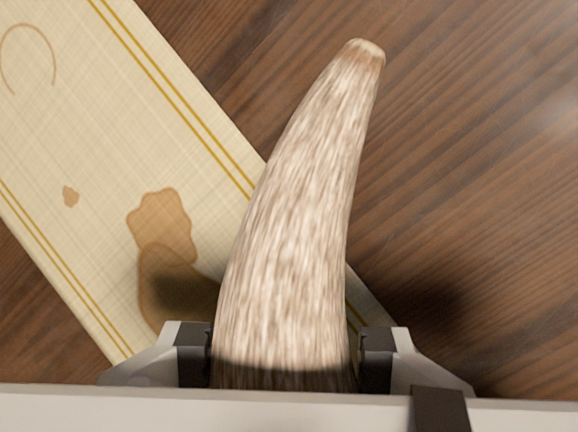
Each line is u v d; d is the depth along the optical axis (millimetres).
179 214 454
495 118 343
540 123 334
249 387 165
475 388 389
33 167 506
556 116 330
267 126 405
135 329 503
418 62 353
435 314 388
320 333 159
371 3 356
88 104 464
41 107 485
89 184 484
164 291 479
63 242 513
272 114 401
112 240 489
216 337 173
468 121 350
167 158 446
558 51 321
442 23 342
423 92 356
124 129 456
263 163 412
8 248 546
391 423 127
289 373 160
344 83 160
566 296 351
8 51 485
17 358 581
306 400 134
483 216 360
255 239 162
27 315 559
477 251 367
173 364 172
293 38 382
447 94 351
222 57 406
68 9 449
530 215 348
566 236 343
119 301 503
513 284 362
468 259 370
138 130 450
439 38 345
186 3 408
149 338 499
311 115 161
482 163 352
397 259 390
